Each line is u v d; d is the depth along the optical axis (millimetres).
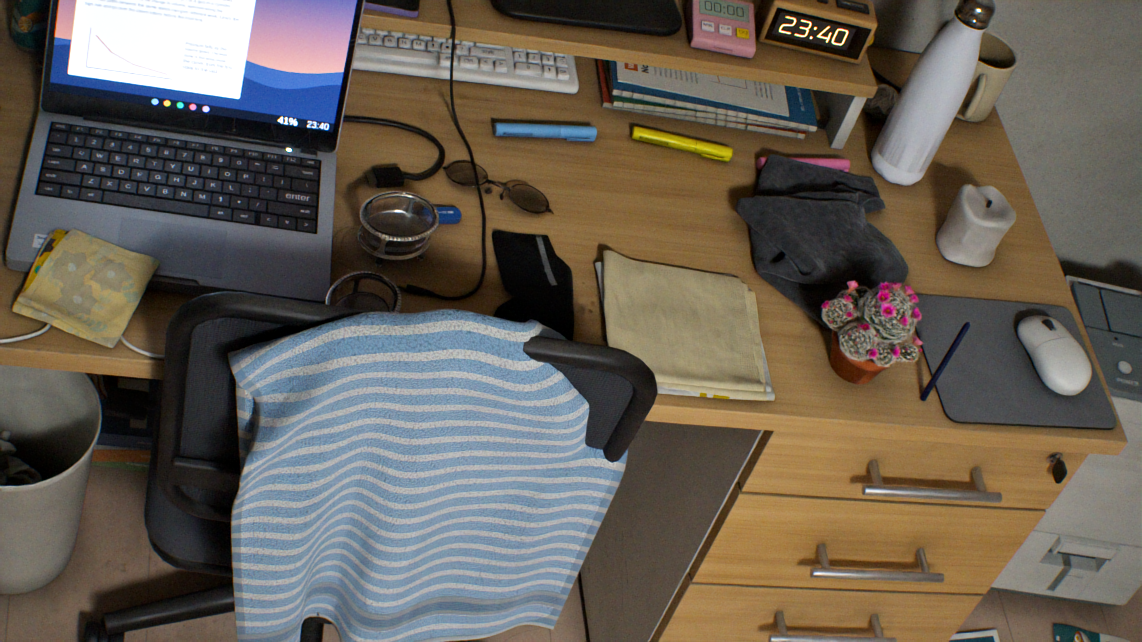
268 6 1714
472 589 1746
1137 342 2345
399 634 1754
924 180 2071
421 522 1623
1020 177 2130
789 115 2032
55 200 1652
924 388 1826
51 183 1665
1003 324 1925
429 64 1949
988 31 2254
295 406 1456
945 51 1916
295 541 1587
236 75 1743
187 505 1683
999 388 1852
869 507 1932
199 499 1687
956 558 2036
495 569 1723
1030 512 1983
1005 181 2116
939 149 2122
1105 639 2630
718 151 1980
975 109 2121
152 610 2124
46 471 2269
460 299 1733
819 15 1952
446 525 1657
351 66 1759
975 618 2594
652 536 2145
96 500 2318
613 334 1737
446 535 1672
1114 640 2633
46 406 2191
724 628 2087
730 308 1816
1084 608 2666
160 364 1578
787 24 1960
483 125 1920
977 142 2155
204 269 1644
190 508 1686
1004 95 2344
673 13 1956
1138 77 2345
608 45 1904
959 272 1972
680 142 1972
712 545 1950
